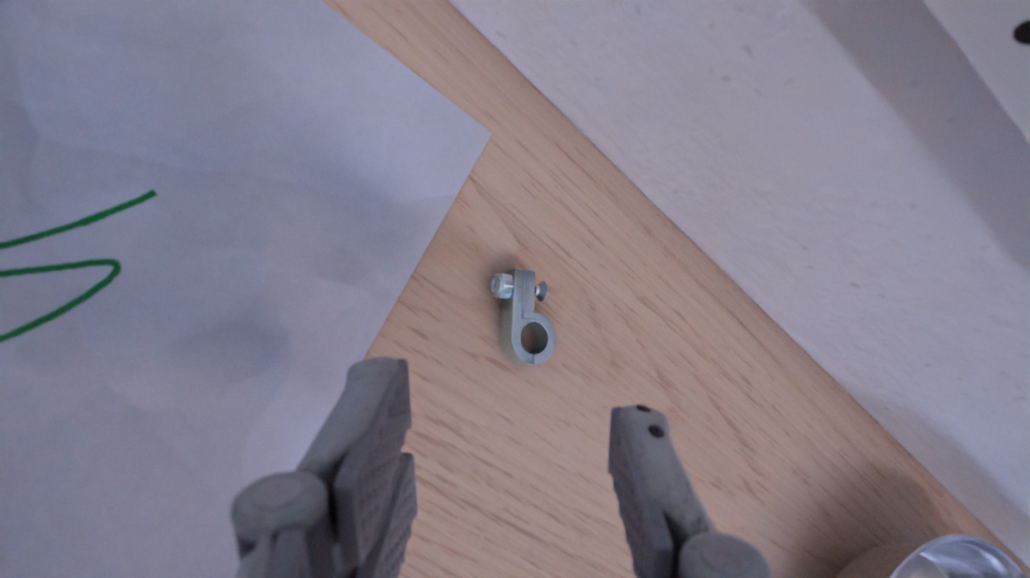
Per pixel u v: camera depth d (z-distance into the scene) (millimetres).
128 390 186
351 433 127
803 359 316
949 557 316
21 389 175
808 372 316
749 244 275
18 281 177
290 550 99
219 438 195
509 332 235
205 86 204
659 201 283
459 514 228
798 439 308
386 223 226
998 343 246
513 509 238
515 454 240
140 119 195
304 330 210
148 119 196
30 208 180
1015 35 137
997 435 295
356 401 138
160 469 188
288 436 204
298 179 214
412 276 229
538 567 240
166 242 194
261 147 210
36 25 186
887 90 186
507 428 240
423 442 225
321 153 218
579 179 266
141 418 187
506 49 255
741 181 247
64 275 182
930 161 198
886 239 233
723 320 295
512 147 253
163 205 195
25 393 175
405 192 230
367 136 226
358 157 224
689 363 283
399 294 225
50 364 179
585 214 266
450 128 241
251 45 212
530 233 253
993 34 139
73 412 180
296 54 218
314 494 110
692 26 202
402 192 230
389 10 236
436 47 243
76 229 185
